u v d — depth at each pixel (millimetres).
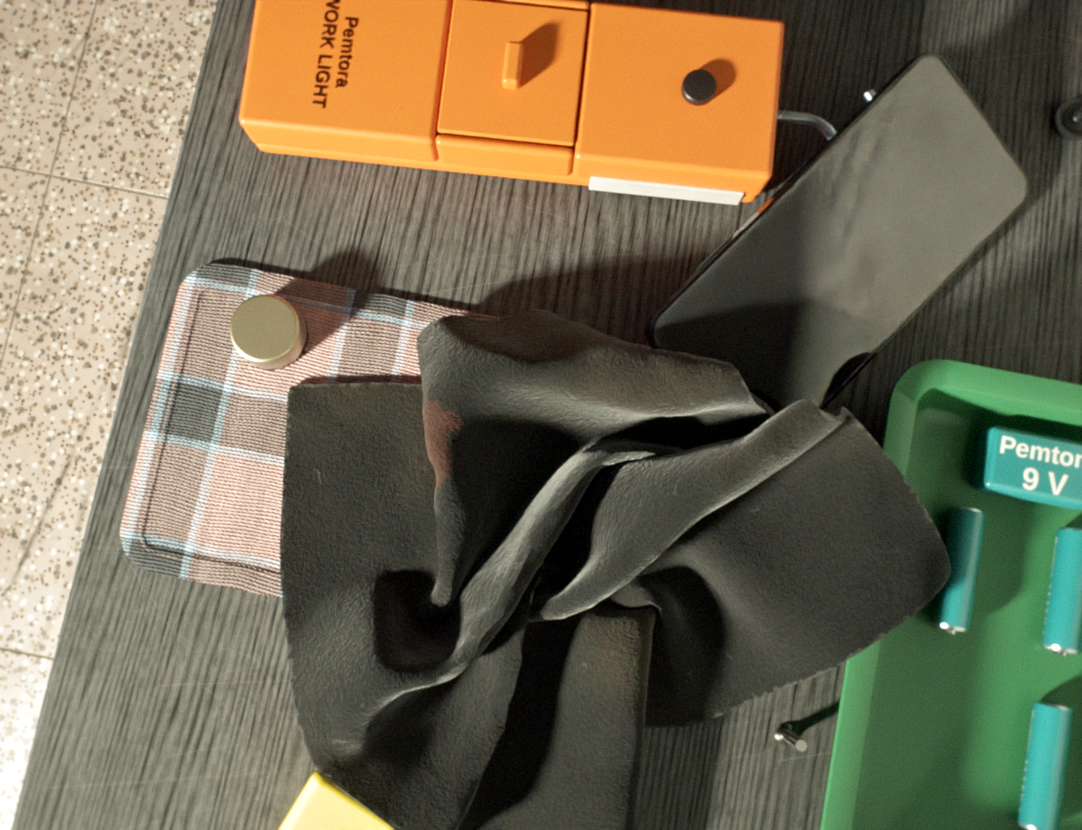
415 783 405
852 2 475
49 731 433
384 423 444
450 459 410
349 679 402
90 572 441
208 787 430
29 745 1302
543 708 425
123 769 431
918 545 413
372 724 403
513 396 417
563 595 411
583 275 458
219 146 465
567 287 457
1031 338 455
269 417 447
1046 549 440
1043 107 469
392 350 451
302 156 464
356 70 432
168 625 438
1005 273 459
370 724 402
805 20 474
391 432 443
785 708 435
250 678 436
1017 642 435
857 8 474
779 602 414
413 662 403
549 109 430
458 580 420
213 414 447
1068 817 426
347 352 451
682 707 429
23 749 1301
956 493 443
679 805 430
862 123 432
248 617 439
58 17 1423
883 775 428
